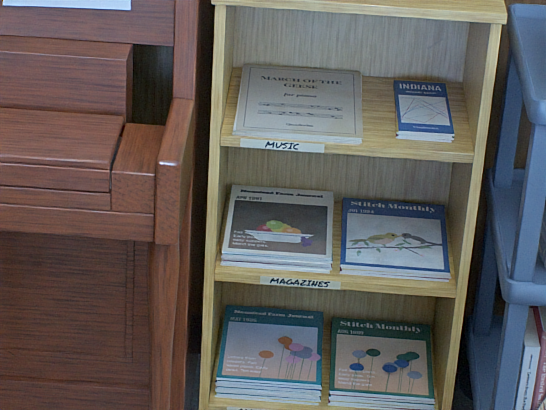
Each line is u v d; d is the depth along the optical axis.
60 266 2.901
